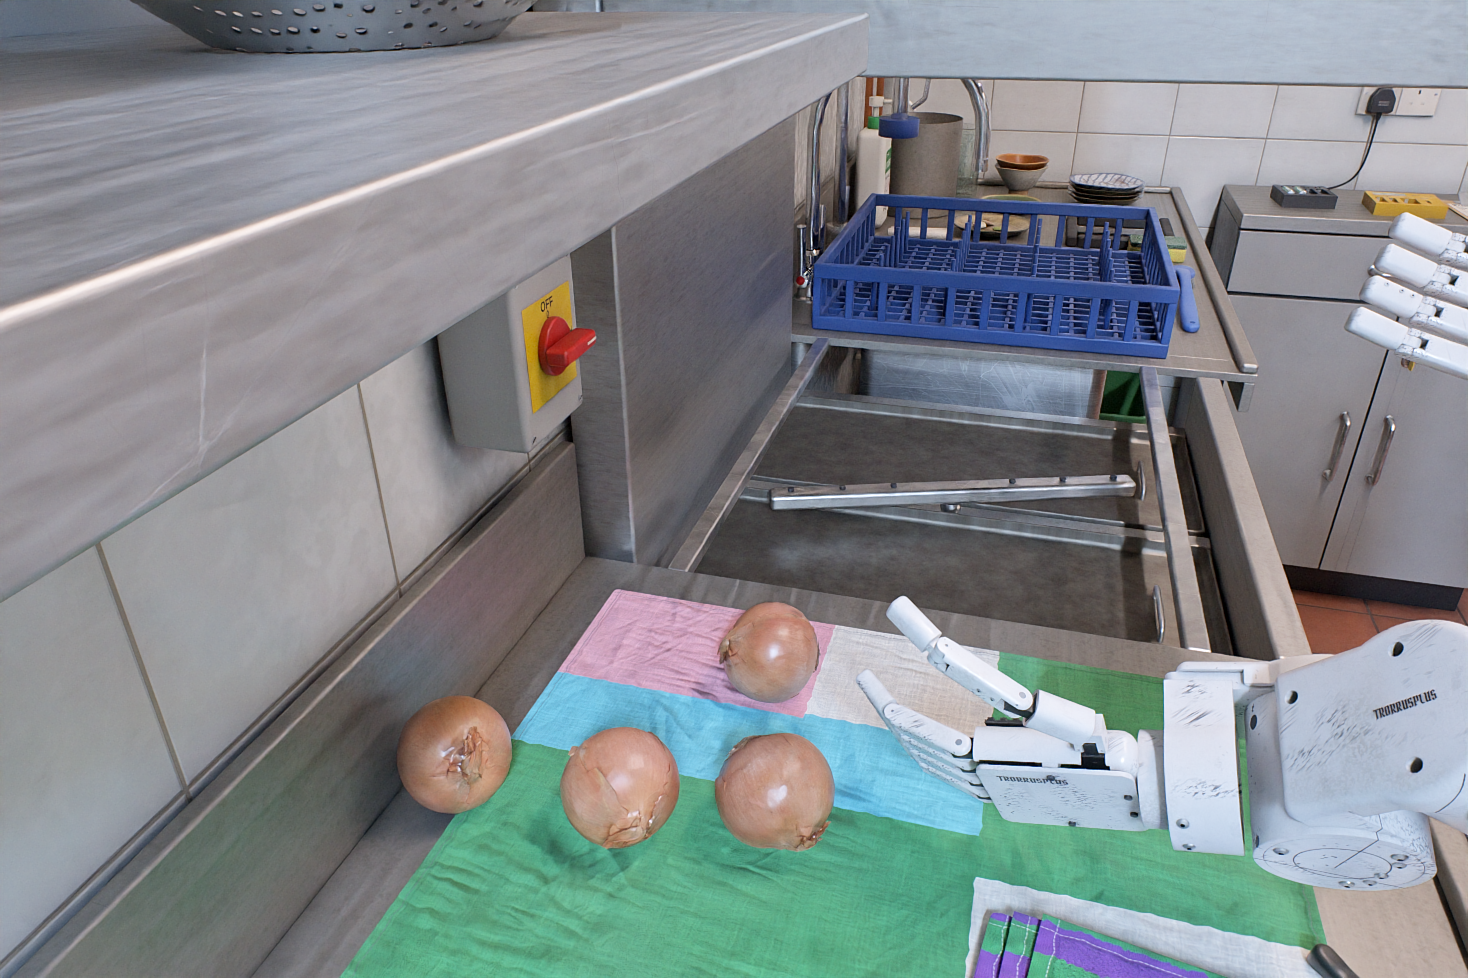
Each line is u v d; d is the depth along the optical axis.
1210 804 0.503
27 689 0.436
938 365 1.514
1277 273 2.083
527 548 0.840
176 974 0.514
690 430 1.076
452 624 0.737
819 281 1.487
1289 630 0.851
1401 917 0.595
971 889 0.616
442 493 0.741
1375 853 0.470
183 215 0.117
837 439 1.398
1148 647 0.826
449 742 0.638
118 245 0.105
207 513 0.523
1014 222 2.039
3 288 0.092
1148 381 1.327
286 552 0.585
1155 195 2.301
